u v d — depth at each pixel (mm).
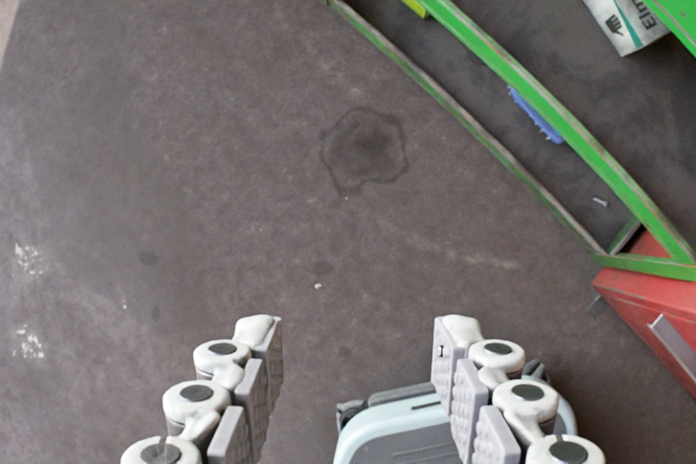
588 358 1139
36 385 1225
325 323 1176
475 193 1155
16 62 1228
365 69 1170
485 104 994
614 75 647
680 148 641
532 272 1147
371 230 1170
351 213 1172
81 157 1214
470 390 117
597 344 1137
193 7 1195
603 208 979
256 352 138
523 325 1149
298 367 1180
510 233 1151
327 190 1176
